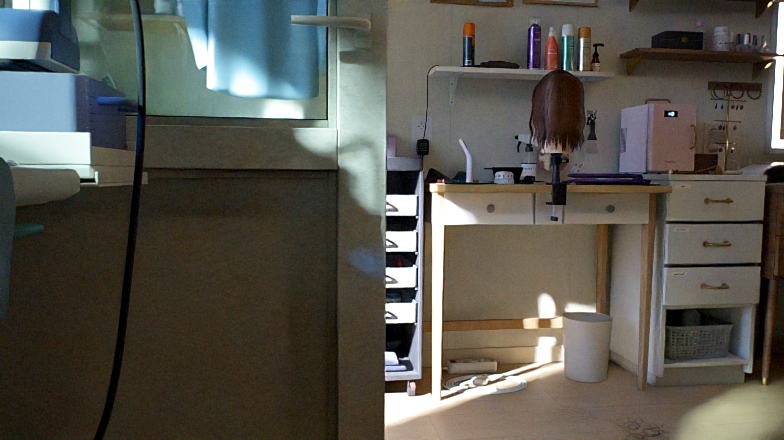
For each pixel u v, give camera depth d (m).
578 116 2.028
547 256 2.626
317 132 1.114
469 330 2.536
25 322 1.098
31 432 1.113
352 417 1.164
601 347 2.374
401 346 2.531
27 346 1.101
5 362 1.098
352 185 1.131
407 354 2.392
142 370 1.135
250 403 1.169
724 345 2.494
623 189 2.141
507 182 2.216
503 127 2.554
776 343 2.813
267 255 1.153
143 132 0.849
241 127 1.094
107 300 1.116
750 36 2.618
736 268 2.302
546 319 2.583
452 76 2.450
